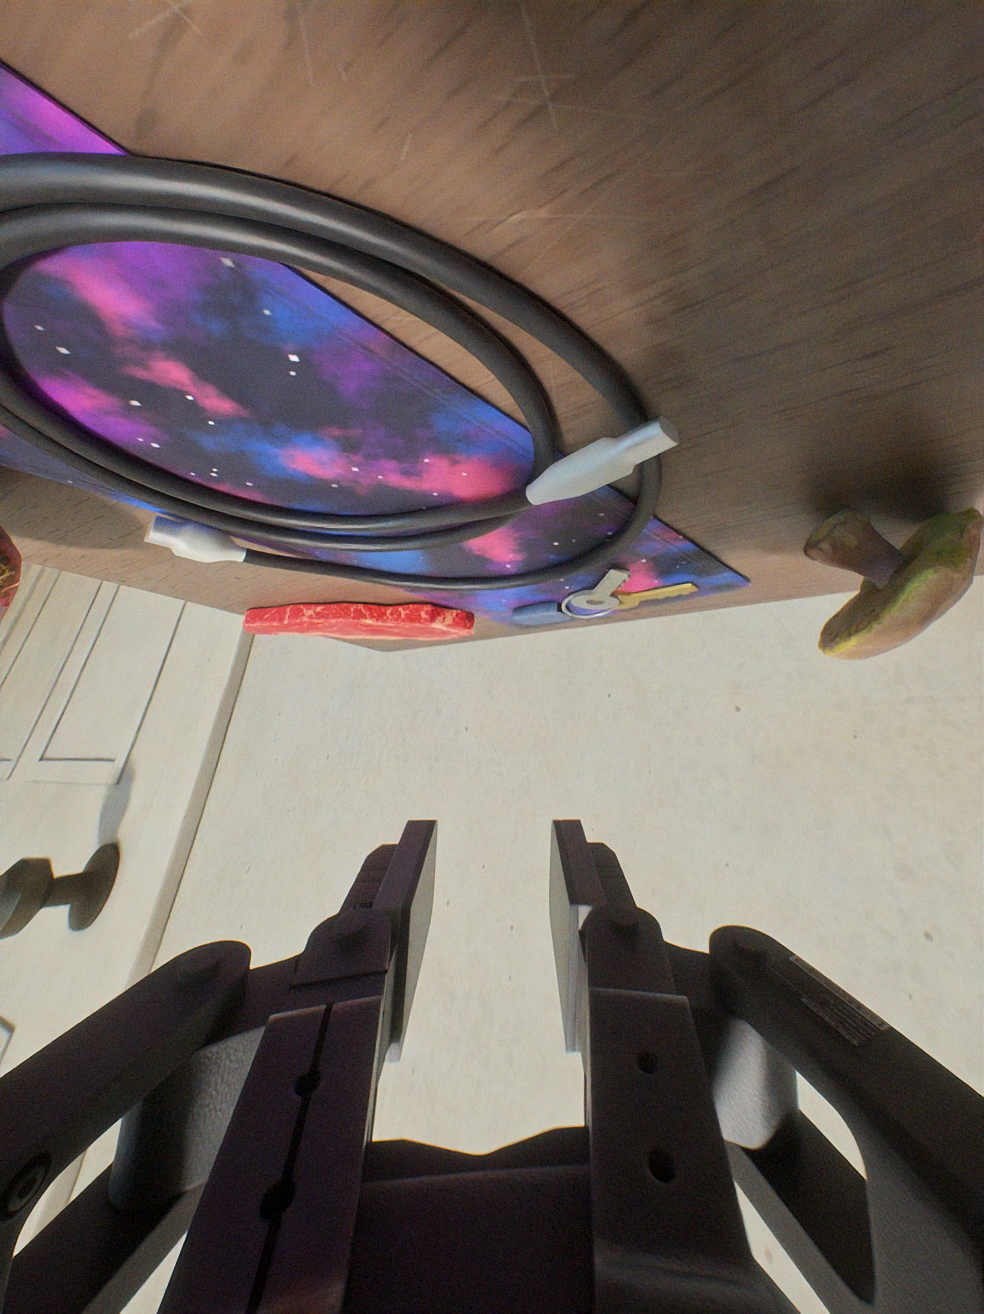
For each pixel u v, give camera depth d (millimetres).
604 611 259
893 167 77
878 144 75
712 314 102
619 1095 54
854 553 158
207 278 98
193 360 118
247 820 442
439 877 319
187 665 591
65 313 108
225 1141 50
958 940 193
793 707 247
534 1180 53
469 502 163
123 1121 70
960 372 113
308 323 107
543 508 174
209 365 120
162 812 489
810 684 247
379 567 231
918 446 137
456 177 81
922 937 197
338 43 68
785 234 87
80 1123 59
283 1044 59
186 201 80
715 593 242
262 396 129
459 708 360
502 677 349
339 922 83
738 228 86
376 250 85
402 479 162
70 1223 68
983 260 90
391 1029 88
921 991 193
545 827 293
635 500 170
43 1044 463
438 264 88
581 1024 86
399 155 79
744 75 68
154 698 604
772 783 240
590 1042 59
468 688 362
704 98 71
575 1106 239
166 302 104
